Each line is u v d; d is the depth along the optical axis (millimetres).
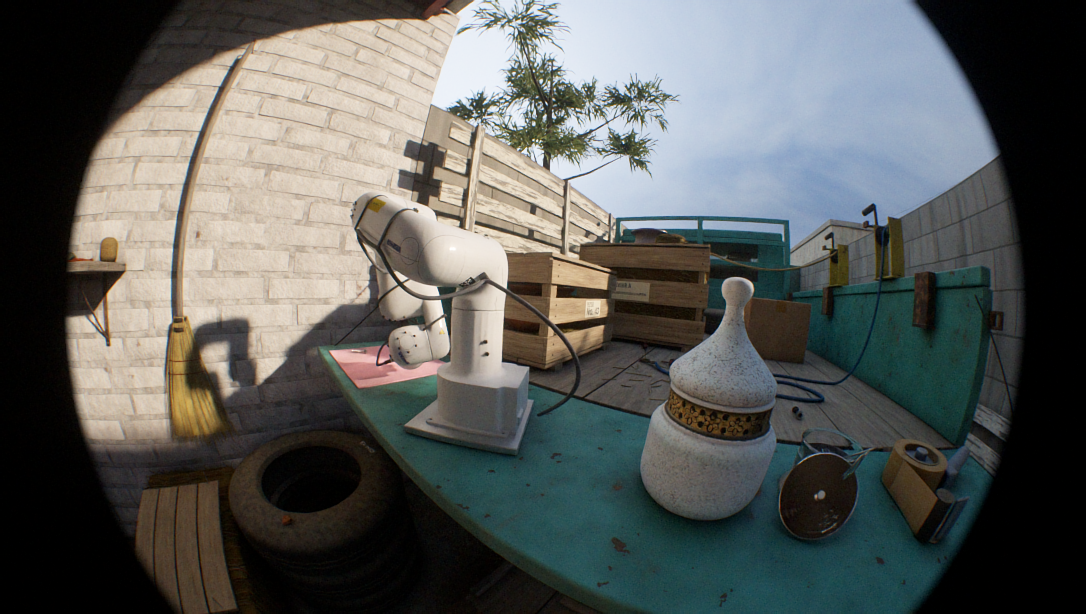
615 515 217
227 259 457
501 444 329
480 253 336
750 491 176
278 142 520
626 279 1186
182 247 280
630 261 1172
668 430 233
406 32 749
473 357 368
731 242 1951
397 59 779
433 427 348
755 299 931
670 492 209
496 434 346
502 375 396
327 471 639
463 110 5091
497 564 706
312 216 701
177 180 224
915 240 643
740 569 118
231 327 487
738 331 227
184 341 299
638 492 252
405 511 625
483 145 1110
